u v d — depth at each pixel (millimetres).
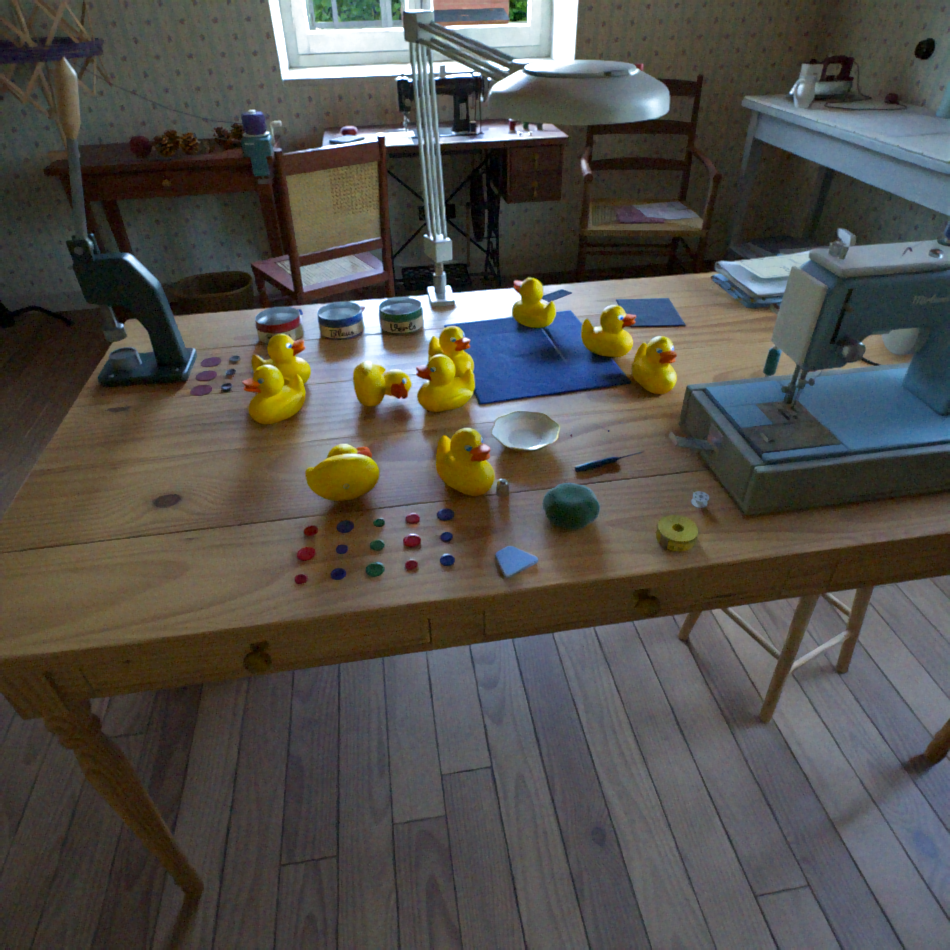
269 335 1193
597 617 838
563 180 3249
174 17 2616
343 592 722
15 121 2740
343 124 2945
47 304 3197
